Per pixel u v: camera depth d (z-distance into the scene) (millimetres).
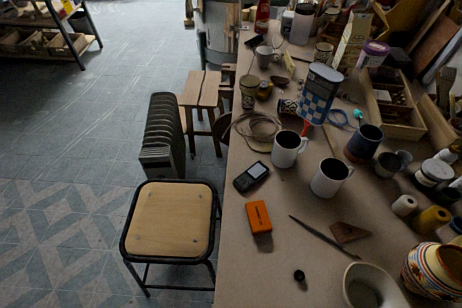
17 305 1258
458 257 520
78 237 1478
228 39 2134
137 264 1384
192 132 1701
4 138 1983
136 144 1955
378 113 874
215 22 2056
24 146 1931
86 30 2929
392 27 1141
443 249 538
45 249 1432
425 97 889
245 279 581
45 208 1597
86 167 1808
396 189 741
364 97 1018
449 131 780
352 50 1000
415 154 829
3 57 2564
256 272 591
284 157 743
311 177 767
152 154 1107
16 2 2443
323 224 669
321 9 1240
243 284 574
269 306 546
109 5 3721
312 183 727
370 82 993
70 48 2414
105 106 2245
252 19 1438
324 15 1296
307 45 1298
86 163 1831
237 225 666
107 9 3627
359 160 786
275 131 893
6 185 1705
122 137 2002
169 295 1288
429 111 866
